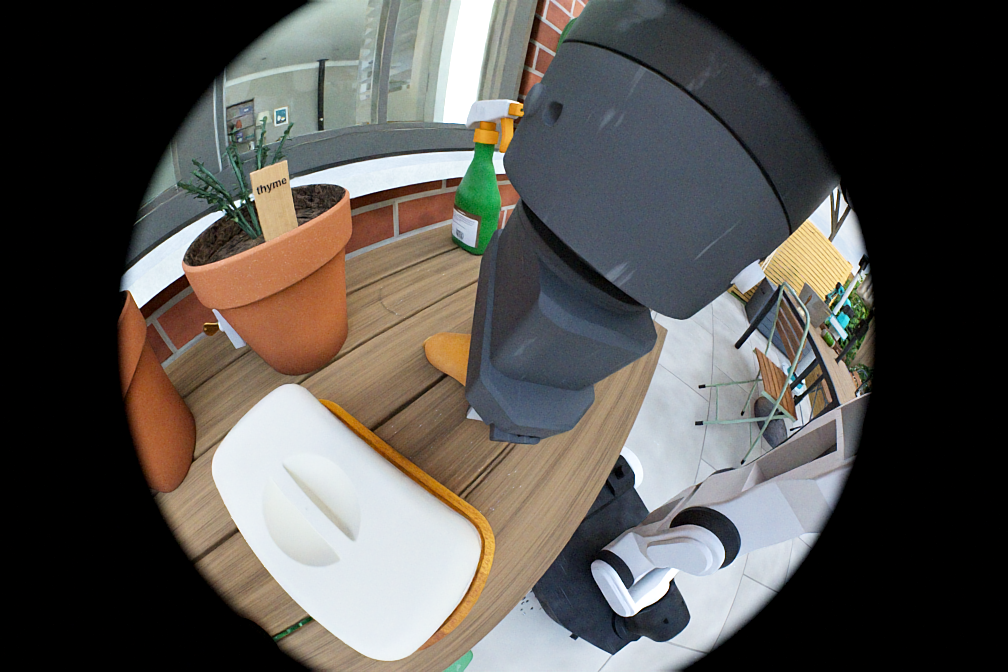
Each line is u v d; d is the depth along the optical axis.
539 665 0.363
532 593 0.575
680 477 0.911
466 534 0.094
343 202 0.146
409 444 0.178
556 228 0.054
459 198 0.341
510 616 0.509
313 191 0.182
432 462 0.172
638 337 0.076
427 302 0.291
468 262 0.364
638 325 0.079
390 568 0.075
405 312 0.274
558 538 0.143
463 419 0.200
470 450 0.183
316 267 0.138
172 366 0.145
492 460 0.183
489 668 0.351
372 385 0.206
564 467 0.183
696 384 1.348
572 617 0.417
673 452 1.005
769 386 0.787
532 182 0.054
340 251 0.170
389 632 0.053
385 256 0.348
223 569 0.059
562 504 0.162
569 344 0.074
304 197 0.184
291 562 0.061
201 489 0.091
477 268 0.356
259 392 0.172
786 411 0.697
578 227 0.050
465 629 0.091
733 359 1.618
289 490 0.085
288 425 0.107
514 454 0.186
